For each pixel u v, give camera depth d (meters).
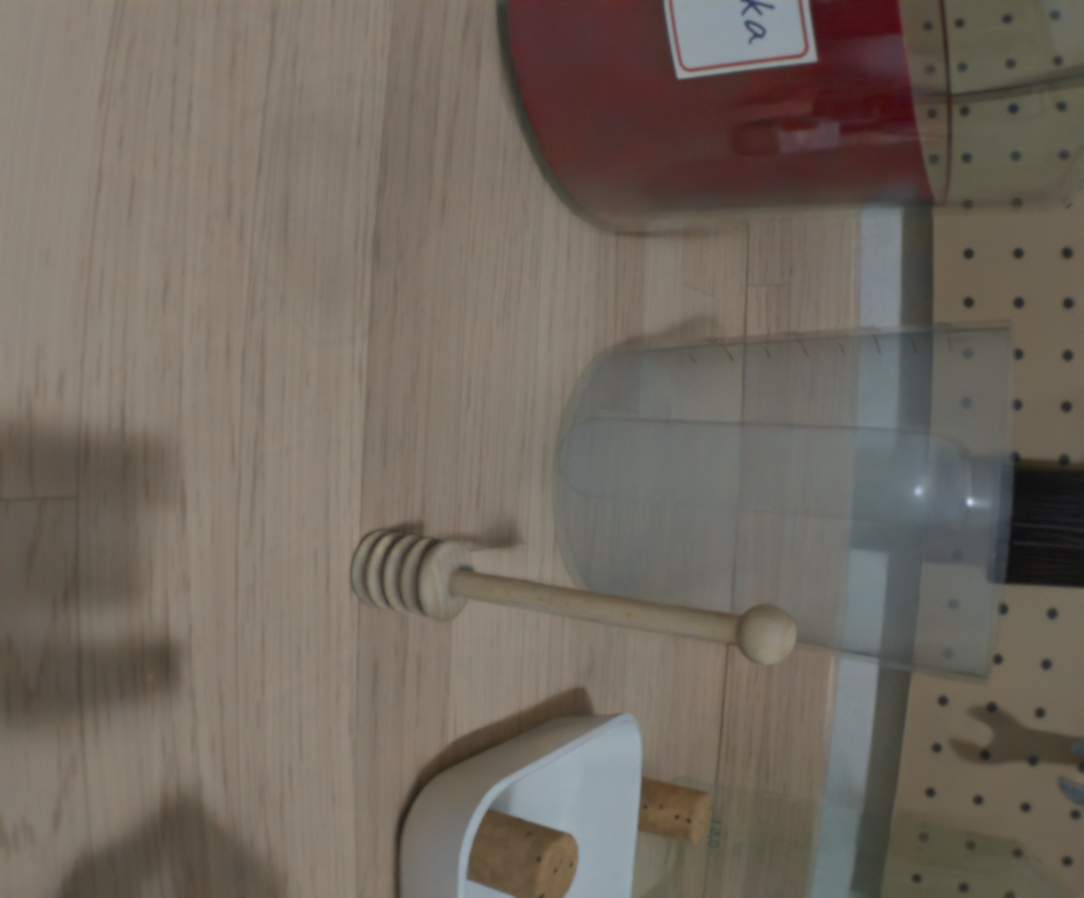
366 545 0.220
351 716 0.221
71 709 0.153
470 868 0.238
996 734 0.393
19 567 0.144
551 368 0.298
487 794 0.224
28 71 0.138
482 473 0.267
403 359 0.234
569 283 0.306
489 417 0.269
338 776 0.217
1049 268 0.385
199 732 0.179
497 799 0.274
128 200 0.160
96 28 0.149
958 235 0.409
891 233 0.442
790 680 0.447
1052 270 0.385
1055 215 0.383
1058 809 0.374
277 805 0.199
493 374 0.270
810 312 0.446
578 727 0.281
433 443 0.246
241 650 0.190
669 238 0.378
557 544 0.307
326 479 0.211
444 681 0.255
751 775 0.457
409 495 0.238
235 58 0.179
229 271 0.183
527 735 0.278
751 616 0.171
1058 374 0.383
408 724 0.241
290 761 0.203
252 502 0.192
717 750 0.467
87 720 0.156
